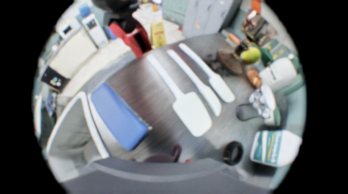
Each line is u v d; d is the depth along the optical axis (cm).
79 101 16.8
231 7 45.1
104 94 11.4
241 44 14.1
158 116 16.1
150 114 16.1
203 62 21.7
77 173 16.7
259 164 11.4
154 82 18.4
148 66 19.7
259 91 14.4
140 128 10.4
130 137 9.8
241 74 22.4
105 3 9.8
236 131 15.9
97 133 13.8
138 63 20.0
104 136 13.7
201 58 22.2
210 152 14.3
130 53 134.8
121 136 9.7
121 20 24.2
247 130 16.1
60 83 81.0
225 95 17.9
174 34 165.4
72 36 48.7
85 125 25.4
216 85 18.5
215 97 17.1
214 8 63.4
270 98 13.3
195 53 22.7
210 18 84.8
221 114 17.1
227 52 21.5
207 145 14.8
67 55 65.0
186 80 19.1
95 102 10.8
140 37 39.5
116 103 11.2
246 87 20.7
